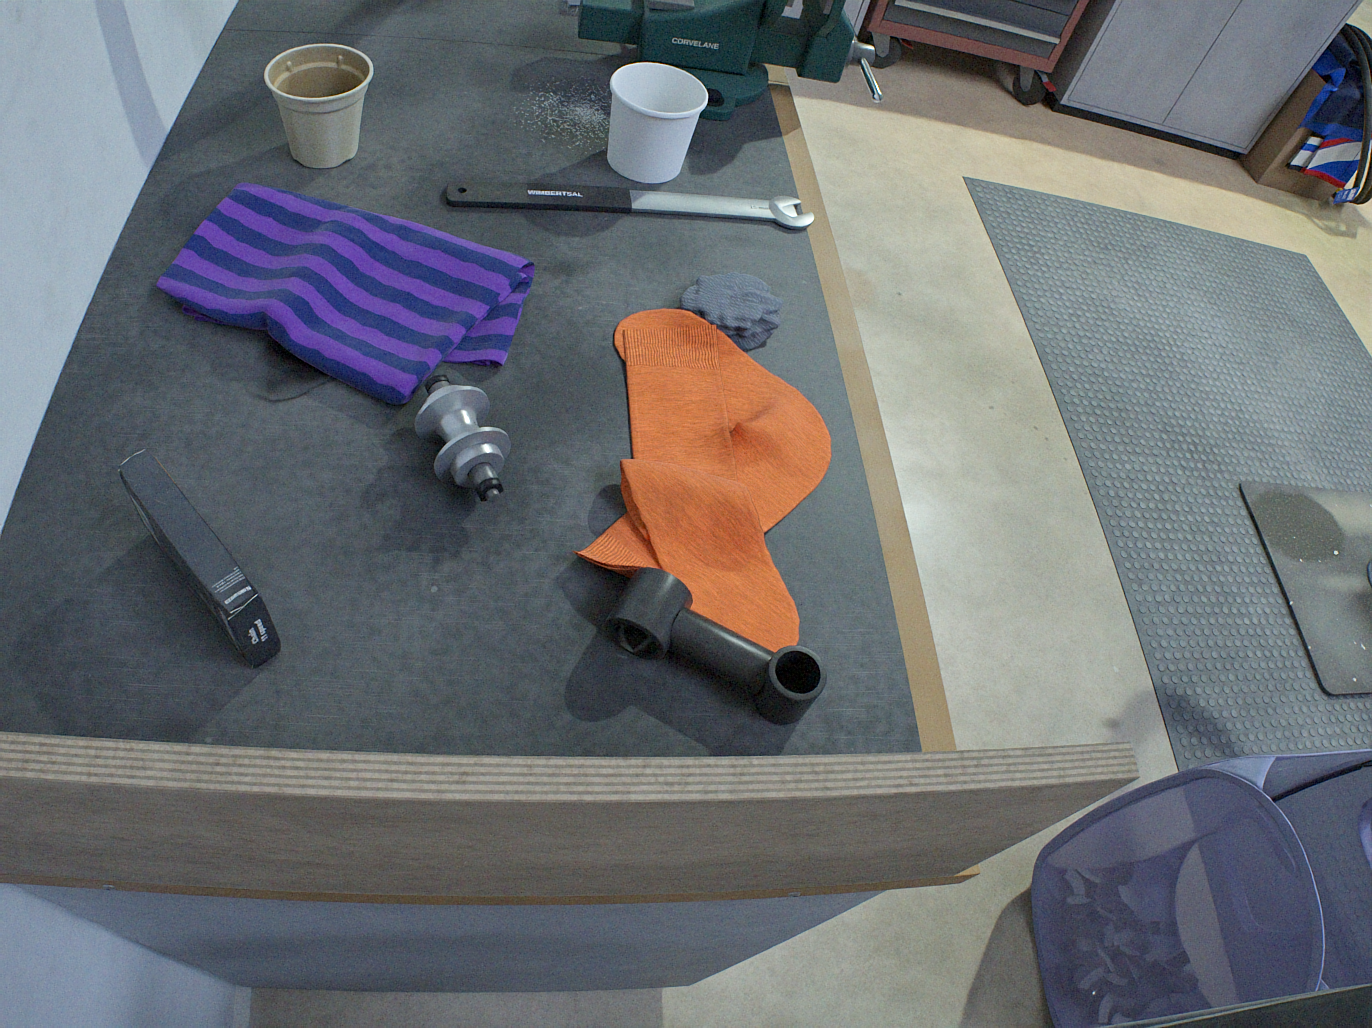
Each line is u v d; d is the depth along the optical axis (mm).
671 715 566
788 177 891
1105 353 2182
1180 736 1620
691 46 909
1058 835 1296
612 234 793
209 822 346
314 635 548
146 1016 792
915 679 616
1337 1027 405
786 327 769
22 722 479
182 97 802
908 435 1893
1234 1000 924
